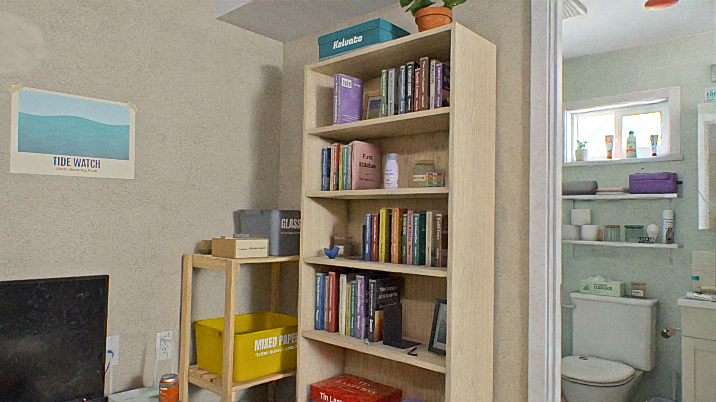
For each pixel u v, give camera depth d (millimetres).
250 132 2414
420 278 1889
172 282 2110
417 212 1757
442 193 1589
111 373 1797
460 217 1541
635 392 2786
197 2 2213
